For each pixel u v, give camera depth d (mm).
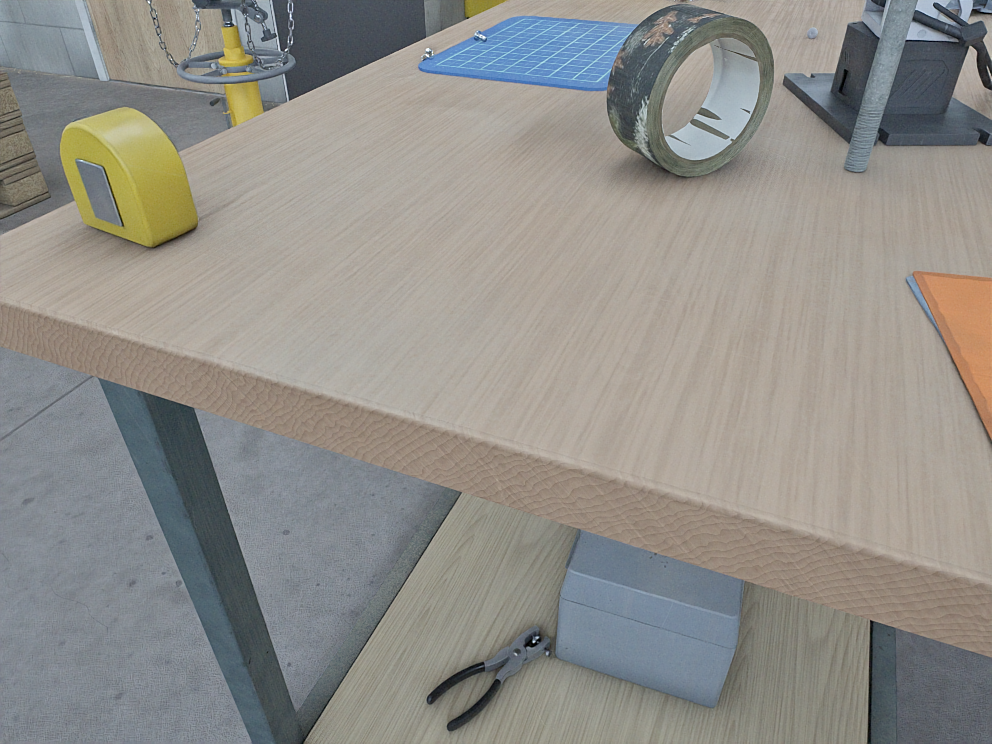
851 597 270
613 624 829
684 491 278
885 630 959
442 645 928
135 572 1290
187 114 3402
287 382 337
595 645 865
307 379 336
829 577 269
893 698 884
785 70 759
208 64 2147
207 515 581
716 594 785
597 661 882
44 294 400
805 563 270
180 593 1254
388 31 2876
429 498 1429
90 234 460
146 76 3771
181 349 358
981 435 301
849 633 936
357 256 433
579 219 471
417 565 1030
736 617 765
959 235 449
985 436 300
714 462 290
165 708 1088
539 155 564
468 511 1111
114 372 389
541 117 639
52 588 1264
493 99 683
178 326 373
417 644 929
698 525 281
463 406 319
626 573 809
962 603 251
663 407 317
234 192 511
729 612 767
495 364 344
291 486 1458
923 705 1082
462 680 885
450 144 586
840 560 262
